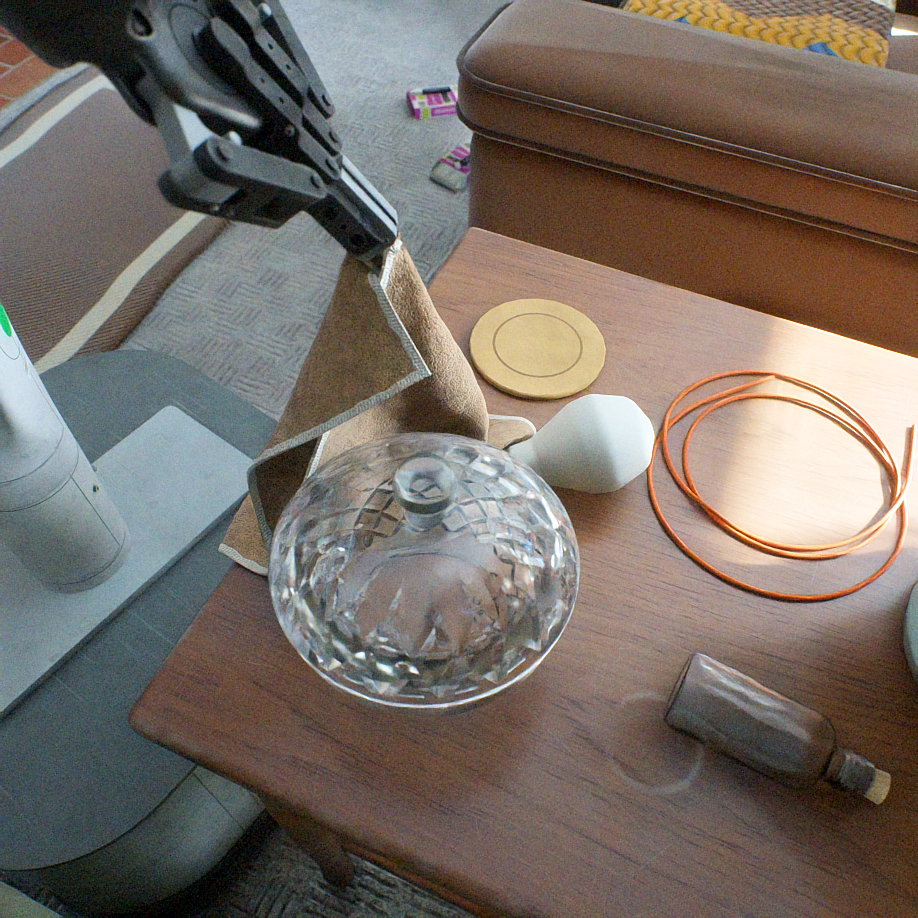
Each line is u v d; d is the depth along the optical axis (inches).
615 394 21.15
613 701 16.25
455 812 14.93
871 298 29.88
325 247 59.43
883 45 34.22
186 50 10.06
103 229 59.66
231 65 10.43
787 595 17.64
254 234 60.11
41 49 9.72
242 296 56.10
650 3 36.07
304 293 56.44
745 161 26.96
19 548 26.50
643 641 17.04
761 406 21.03
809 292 30.75
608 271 24.04
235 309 55.32
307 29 78.76
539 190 32.30
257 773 15.27
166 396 35.15
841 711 16.25
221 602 17.33
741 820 14.97
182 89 9.81
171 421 33.83
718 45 28.38
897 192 25.50
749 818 15.00
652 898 14.17
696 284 32.58
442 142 67.85
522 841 14.67
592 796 15.16
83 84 71.10
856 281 29.62
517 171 32.06
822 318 31.37
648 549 18.38
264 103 10.92
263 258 58.53
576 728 15.91
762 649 17.00
